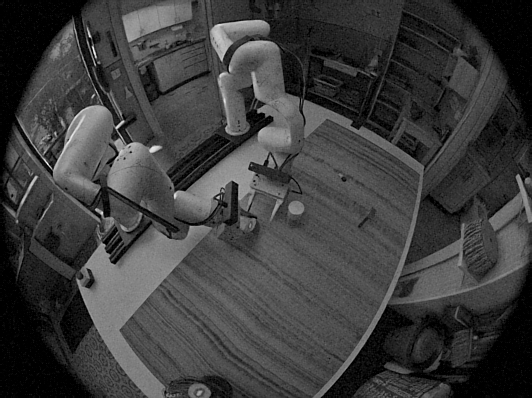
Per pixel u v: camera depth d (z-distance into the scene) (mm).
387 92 1891
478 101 452
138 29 1583
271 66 363
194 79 3266
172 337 414
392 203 688
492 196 1009
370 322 445
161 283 512
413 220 642
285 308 490
